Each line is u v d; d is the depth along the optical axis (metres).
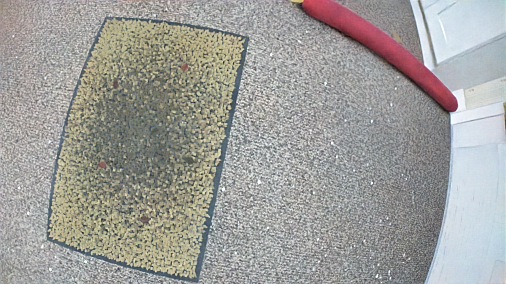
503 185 0.313
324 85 0.522
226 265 0.485
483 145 0.415
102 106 0.462
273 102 0.506
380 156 0.534
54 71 0.456
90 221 0.451
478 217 0.399
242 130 0.497
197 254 0.475
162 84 0.479
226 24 0.502
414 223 0.546
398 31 0.573
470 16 0.287
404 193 0.542
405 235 0.541
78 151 0.453
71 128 0.451
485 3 0.198
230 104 0.492
